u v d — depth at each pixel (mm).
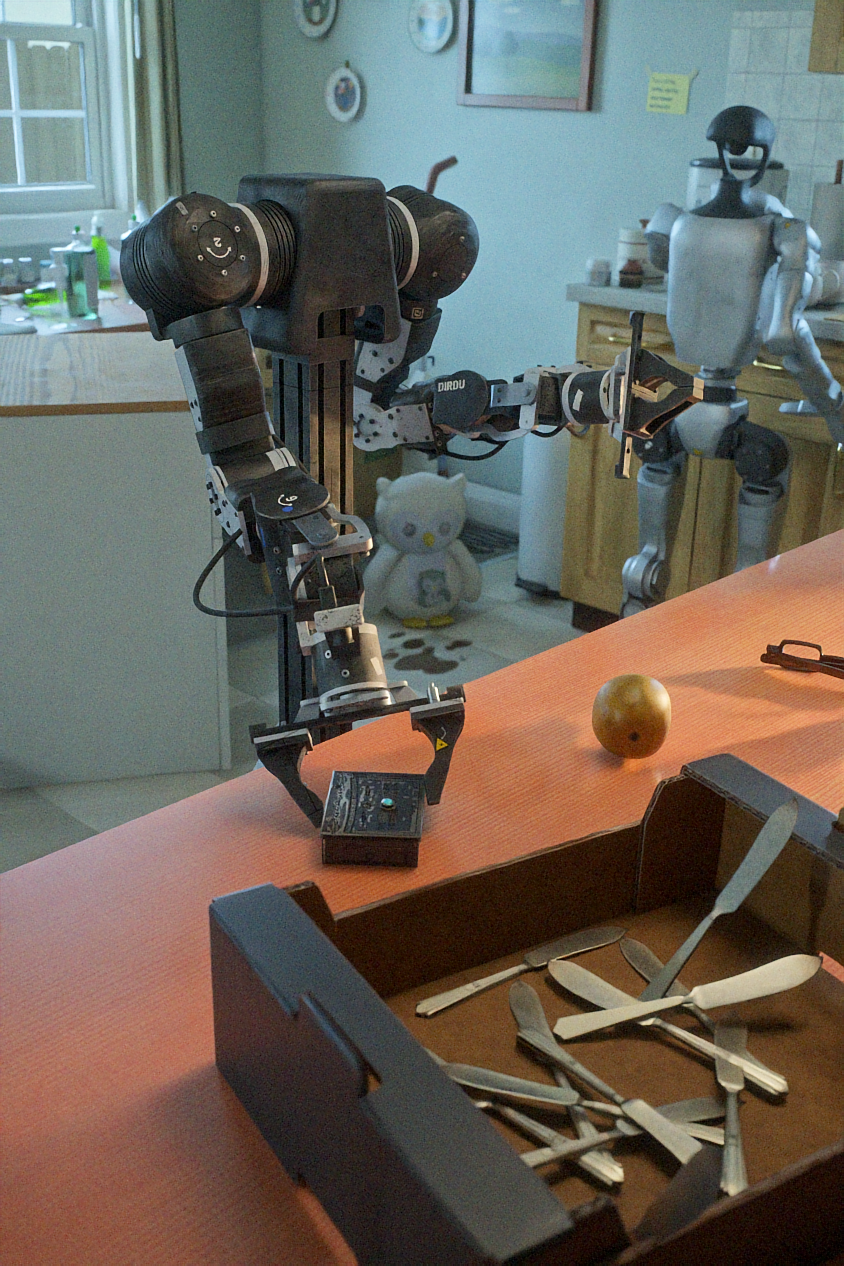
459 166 4119
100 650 2617
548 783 1140
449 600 3517
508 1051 807
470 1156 578
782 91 3328
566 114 3799
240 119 4609
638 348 1354
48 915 939
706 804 944
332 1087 636
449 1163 574
